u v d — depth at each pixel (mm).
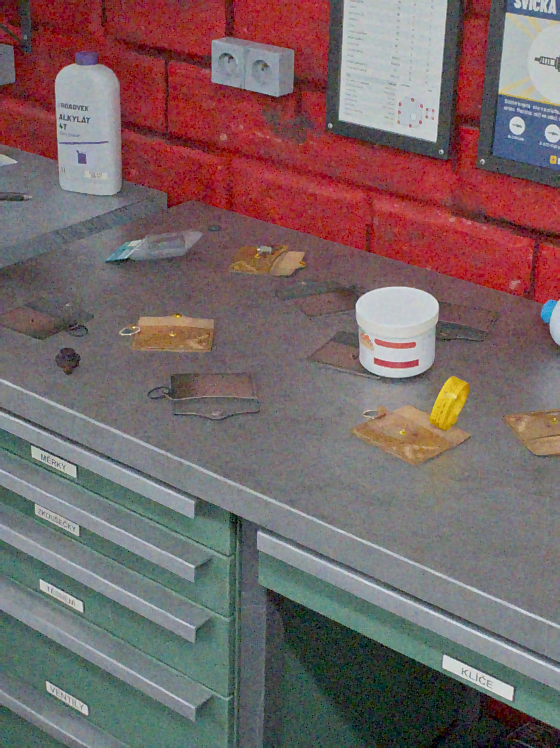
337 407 1675
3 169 2512
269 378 1743
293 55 2152
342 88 2105
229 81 2204
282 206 2283
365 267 2106
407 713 2155
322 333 1875
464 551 1391
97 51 2443
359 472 1532
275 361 1790
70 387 1705
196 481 1543
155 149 2426
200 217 2295
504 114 1939
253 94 2245
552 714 1367
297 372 1761
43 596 1890
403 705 2133
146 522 1683
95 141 2340
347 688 1958
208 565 1635
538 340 1873
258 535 1508
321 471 1531
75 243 2168
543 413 1662
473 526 1435
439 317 1927
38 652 1944
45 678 1956
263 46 2165
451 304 1972
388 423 1627
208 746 1758
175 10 2288
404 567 1381
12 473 1783
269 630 1648
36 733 2024
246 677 1692
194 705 1695
